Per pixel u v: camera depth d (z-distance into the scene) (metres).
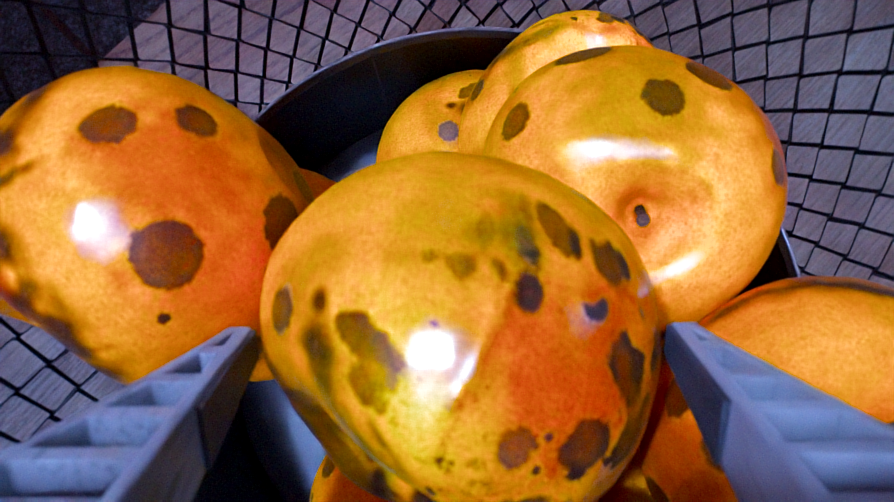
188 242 0.131
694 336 0.120
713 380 0.105
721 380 0.104
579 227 0.114
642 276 0.121
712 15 0.360
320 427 0.139
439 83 0.284
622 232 0.125
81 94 0.136
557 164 0.157
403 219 0.112
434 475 0.102
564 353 0.103
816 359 0.136
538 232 0.110
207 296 0.135
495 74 0.231
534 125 0.162
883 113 0.189
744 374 0.106
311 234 0.120
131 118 0.132
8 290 0.130
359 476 0.142
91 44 0.180
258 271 0.143
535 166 0.160
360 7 0.365
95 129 0.130
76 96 0.136
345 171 0.344
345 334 0.107
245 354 0.121
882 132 0.347
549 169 0.158
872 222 0.340
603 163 0.154
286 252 0.123
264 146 0.150
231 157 0.139
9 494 0.087
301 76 0.359
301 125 0.298
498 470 0.101
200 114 0.139
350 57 0.268
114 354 0.133
